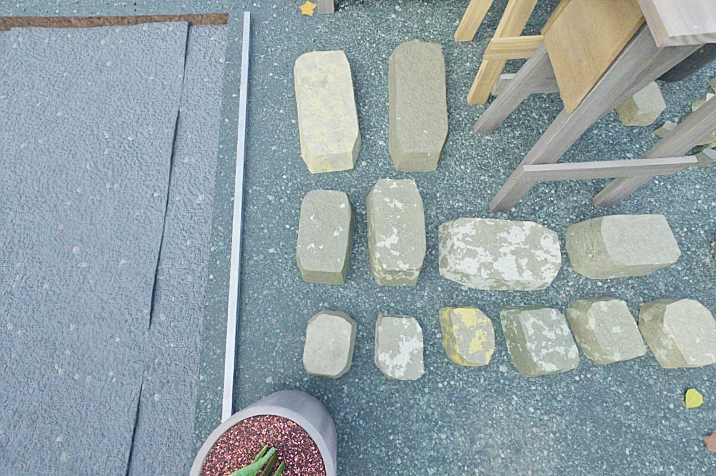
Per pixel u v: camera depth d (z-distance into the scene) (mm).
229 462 657
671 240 975
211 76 1406
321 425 731
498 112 1106
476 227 1032
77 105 1361
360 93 1312
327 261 989
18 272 1149
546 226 1129
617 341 947
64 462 944
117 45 1457
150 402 1004
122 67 1420
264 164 1209
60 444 960
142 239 1165
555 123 805
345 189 1176
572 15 720
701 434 931
